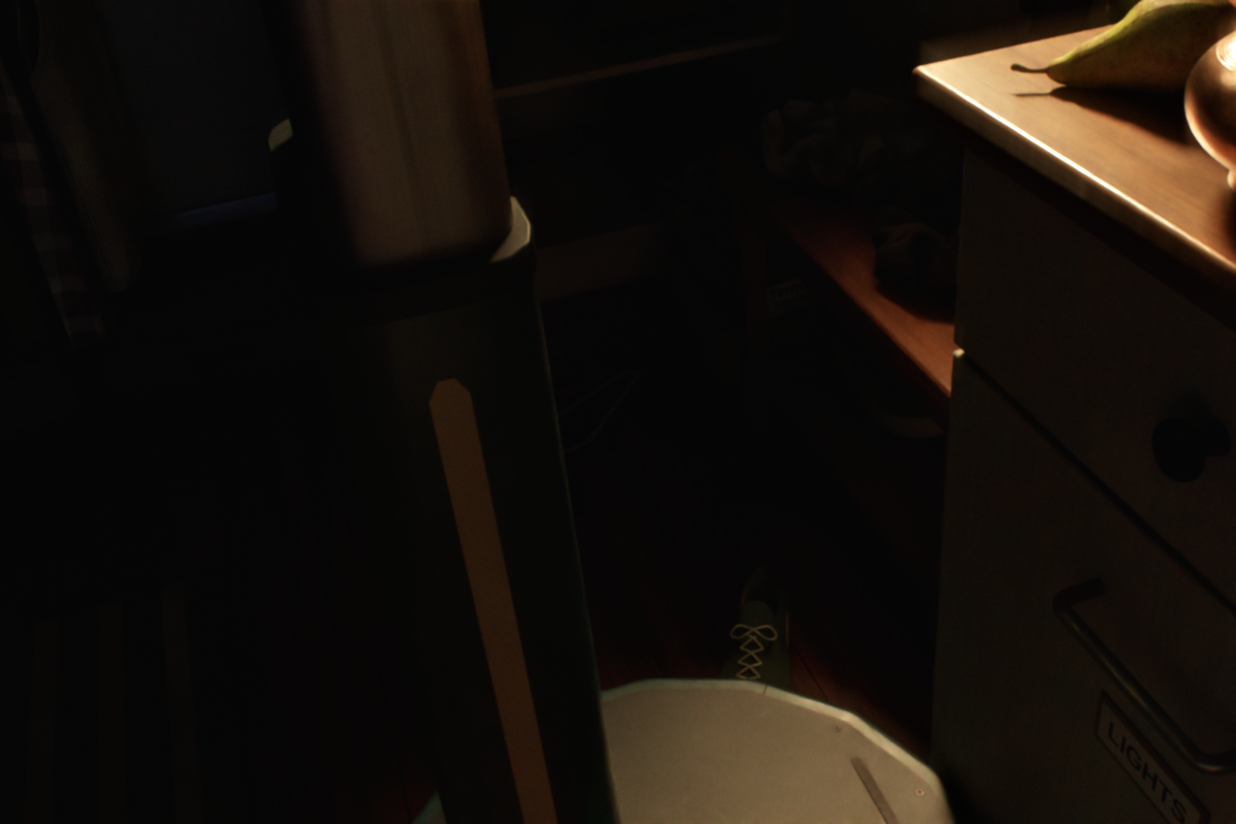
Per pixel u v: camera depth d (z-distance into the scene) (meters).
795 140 1.640
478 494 0.586
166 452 2.054
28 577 1.824
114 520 1.917
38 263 2.011
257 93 2.354
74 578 1.813
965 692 1.024
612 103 2.359
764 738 1.144
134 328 2.164
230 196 2.440
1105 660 0.728
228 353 2.169
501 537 0.604
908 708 1.470
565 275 2.320
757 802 1.088
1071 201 0.651
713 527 1.769
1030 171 0.681
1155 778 0.771
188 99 2.322
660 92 2.600
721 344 1.989
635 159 2.308
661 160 2.301
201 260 2.359
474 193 0.523
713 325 2.007
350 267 0.530
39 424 2.135
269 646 1.658
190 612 1.722
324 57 0.476
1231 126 0.560
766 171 1.649
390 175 0.507
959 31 1.662
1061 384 0.766
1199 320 0.627
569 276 2.324
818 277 1.447
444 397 0.553
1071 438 0.770
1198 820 0.737
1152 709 0.695
